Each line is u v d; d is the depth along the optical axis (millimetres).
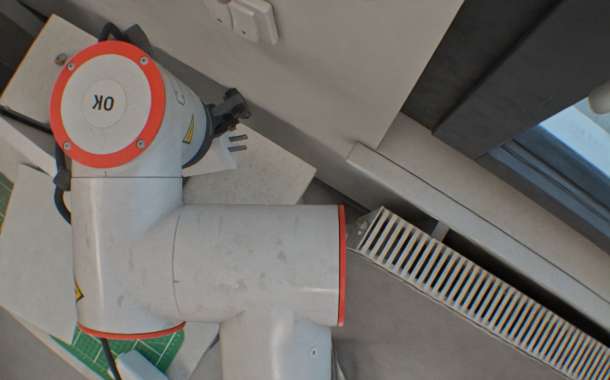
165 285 303
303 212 321
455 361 1587
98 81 295
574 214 618
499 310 864
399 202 1081
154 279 303
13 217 865
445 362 1589
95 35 1378
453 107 593
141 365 790
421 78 588
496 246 730
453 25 428
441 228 929
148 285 304
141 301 308
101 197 302
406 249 881
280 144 1332
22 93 891
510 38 388
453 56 485
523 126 482
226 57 729
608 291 715
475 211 736
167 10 649
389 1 309
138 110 296
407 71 403
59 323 843
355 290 1622
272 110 930
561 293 719
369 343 1604
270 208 327
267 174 859
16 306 850
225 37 624
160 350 834
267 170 859
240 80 834
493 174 689
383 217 887
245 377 315
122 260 303
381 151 749
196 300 305
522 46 352
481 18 388
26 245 859
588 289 718
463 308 867
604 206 613
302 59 536
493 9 364
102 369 833
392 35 355
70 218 353
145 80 296
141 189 309
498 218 734
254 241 305
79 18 1217
